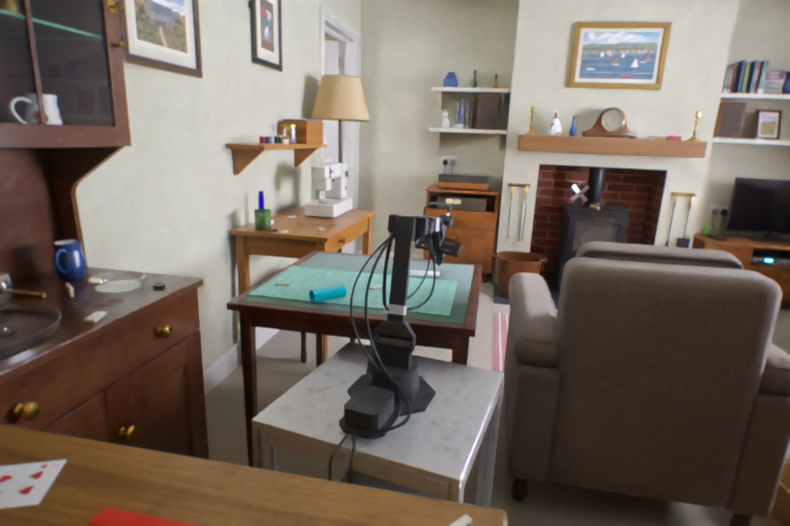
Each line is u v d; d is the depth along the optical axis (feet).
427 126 14.459
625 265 4.755
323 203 9.396
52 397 3.105
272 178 9.337
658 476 5.007
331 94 10.197
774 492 4.848
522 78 12.451
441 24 13.716
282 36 9.239
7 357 2.891
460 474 3.070
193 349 4.600
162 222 6.297
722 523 5.373
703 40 11.508
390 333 3.850
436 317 4.745
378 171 15.063
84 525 1.373
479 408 3.834
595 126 12.038
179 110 6.440
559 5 11.901
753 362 4.567
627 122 12.235
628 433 4.967
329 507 1.476
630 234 14.043
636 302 4.627
